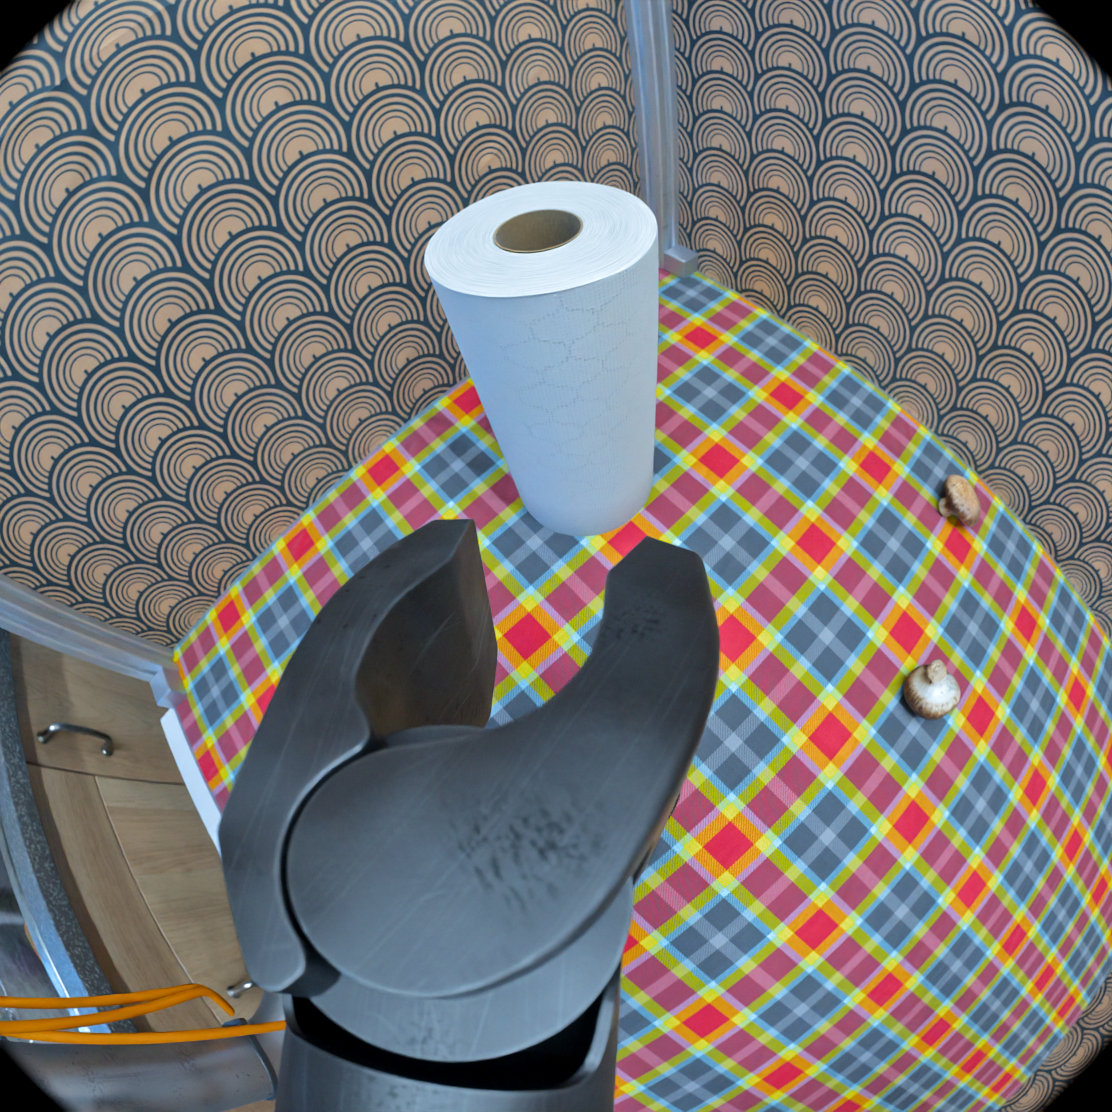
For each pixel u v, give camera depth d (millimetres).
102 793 429
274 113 174
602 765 73
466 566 136
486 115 266
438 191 300
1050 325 196
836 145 244
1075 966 134
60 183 103
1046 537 307
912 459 372
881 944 231
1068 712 255
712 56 242
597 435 272
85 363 196
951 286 259
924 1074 149
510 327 197
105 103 87
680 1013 241
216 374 285
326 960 53
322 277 294
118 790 465
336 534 426
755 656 336
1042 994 138
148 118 118
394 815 67
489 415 288
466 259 197
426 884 58
